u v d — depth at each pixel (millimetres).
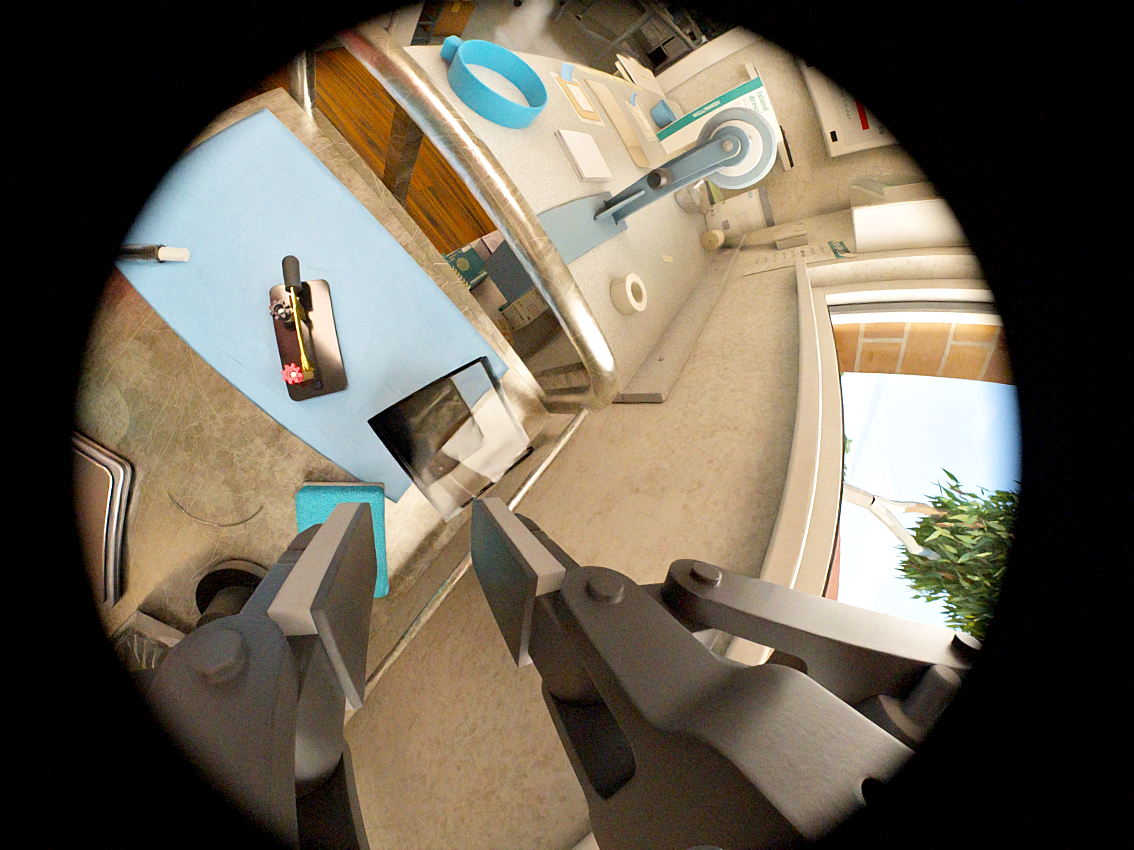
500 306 735
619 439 282
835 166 254
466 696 163
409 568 201
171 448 80
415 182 695
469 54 91
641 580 162
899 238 140
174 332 70
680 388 277
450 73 96
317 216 108
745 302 316
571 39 763
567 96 174
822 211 371
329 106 366
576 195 218
